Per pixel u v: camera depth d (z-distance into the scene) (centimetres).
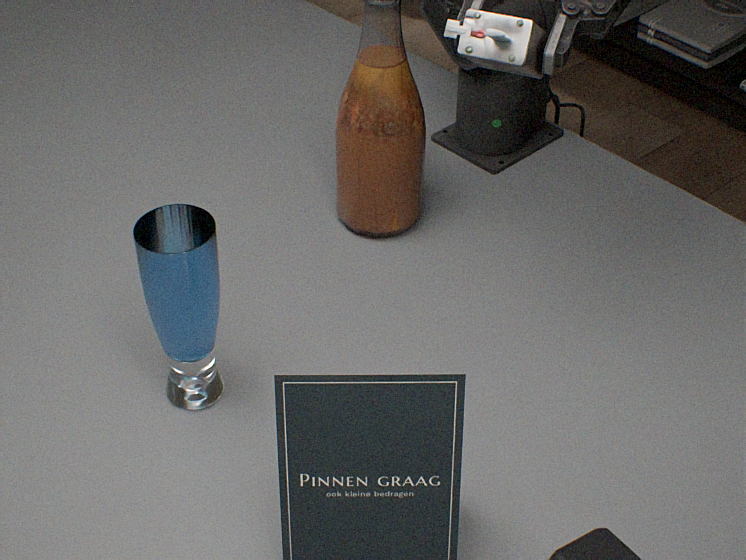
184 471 78.4
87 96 115.8
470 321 90.3
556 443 80.7
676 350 87.9
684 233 99.1
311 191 103.2
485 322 90.2
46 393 83.8
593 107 281.9
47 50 123.5
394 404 66.0
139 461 79.0
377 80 89.2
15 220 99.8
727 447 80.3
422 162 95.2
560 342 88.5
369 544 70.3
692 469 78.8
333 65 120.4
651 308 91.6
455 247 97.3
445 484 68.5
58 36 126.0
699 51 272.7
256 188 103.5
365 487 68.5
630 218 100.6
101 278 93.9
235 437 80.9
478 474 78.5
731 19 282.4
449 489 68.6
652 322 90.3
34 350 87.3
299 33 125.9
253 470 78.6
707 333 89.4
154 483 77.5
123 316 90.4
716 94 275.8
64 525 74.6
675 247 97.6
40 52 123.2
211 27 127.1
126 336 88.6
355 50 122.9
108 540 73.7
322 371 86.0
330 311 91.0
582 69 296.2
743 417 82.5
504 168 105.9
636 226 99.8
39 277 93.9
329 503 68.9
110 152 107.9
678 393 84.4
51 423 81.5
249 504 76.3
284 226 99.3
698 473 78.5
